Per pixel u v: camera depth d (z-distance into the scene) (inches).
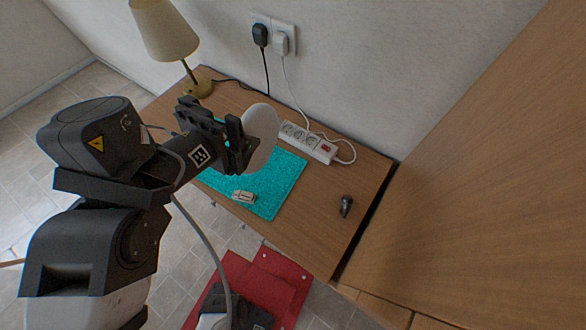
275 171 25.80
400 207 14.28
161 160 9.14
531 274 3.66
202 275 47.93
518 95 7.67
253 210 23.67
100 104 7.31
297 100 28.81
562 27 7.45
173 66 45.37
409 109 19.70
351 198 22.42
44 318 5.90
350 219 22.98
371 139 26.10
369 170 25.57
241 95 32.07
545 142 5.11
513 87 8.42
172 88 33.33
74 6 52.93
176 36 23.95
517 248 4.20
